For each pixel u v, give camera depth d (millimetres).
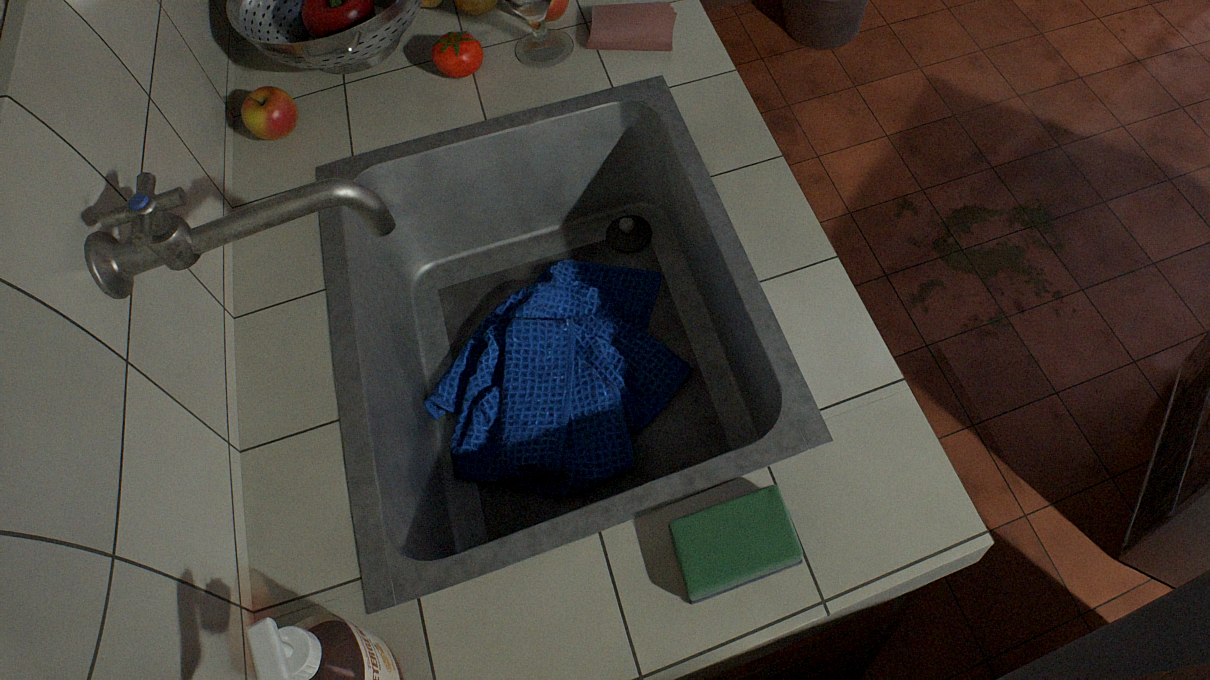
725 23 2378
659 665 610
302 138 915
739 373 904
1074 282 1866
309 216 851
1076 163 2075
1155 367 1742
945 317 1810
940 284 1861
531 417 874
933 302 1833
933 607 1462
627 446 868
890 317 1809
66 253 528
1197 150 2105
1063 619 1449
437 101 949
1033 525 1548
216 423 672
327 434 712
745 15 2399
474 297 1001
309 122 930
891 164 2070
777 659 787
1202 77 2265
